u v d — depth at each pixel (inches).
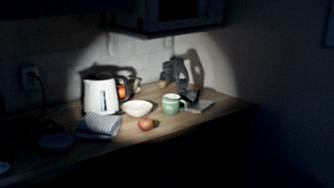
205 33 92.69
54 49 82.24
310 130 80.05
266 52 82.43
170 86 97.58
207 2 82.56
